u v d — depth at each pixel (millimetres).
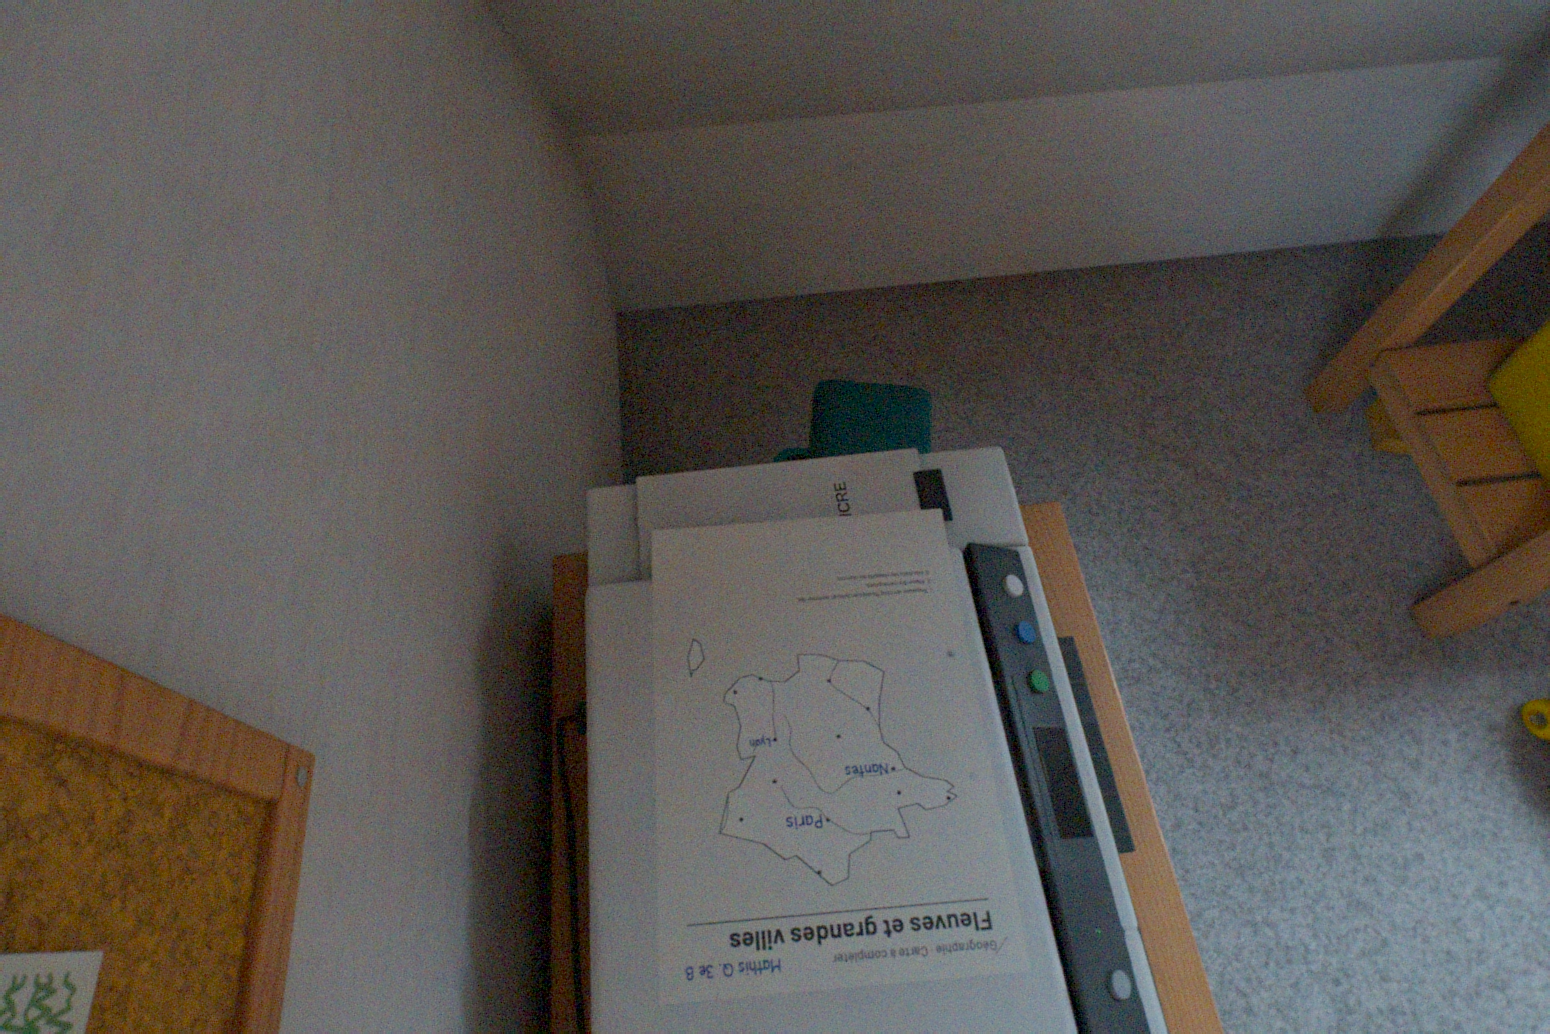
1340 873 1244
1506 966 1188
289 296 398
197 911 272
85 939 227
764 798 534
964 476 669
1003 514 653
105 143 285
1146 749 1327
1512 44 1381
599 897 511
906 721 556
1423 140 1585
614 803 536
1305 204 1695
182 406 311
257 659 341
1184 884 1239
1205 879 1242
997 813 529
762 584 601
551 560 893
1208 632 1413
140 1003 244
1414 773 1307
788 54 1093
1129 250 1752
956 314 1727
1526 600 1266
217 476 327
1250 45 1246
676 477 663
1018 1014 481
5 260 240
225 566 326
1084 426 1601
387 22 571
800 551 612
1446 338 1687
